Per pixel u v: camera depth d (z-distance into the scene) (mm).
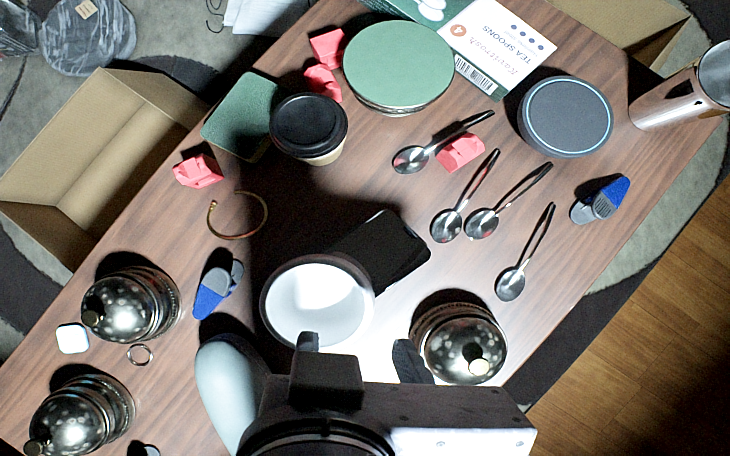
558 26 410
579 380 946
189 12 986
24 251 987
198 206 417
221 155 418
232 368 348
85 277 420
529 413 949
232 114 386
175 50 985
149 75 883
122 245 419
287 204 415
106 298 346
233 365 350
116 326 345
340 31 367
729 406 933
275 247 414
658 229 940
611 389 943
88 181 981
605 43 408
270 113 385
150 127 979
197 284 416
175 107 816
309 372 164
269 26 944
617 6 820
